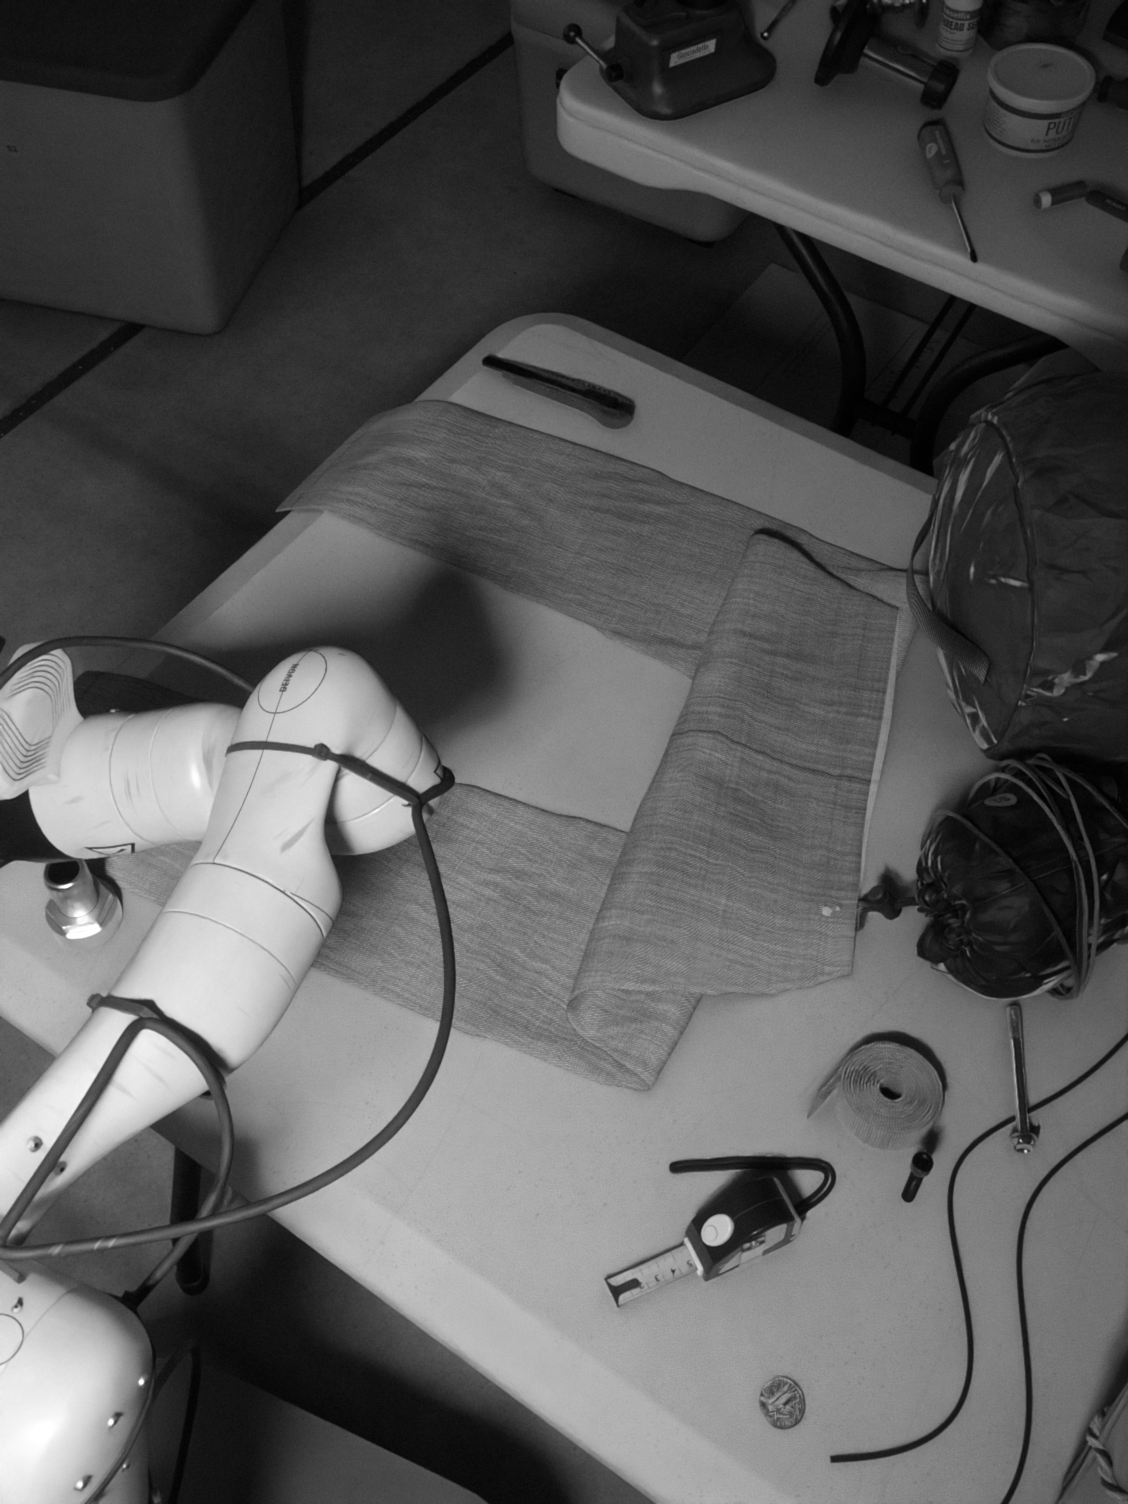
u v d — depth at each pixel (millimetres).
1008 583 995
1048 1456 866
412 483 1286
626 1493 1546
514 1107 983
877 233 1484
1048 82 1500
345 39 2994
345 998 1027
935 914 1019
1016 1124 965
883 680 1157
